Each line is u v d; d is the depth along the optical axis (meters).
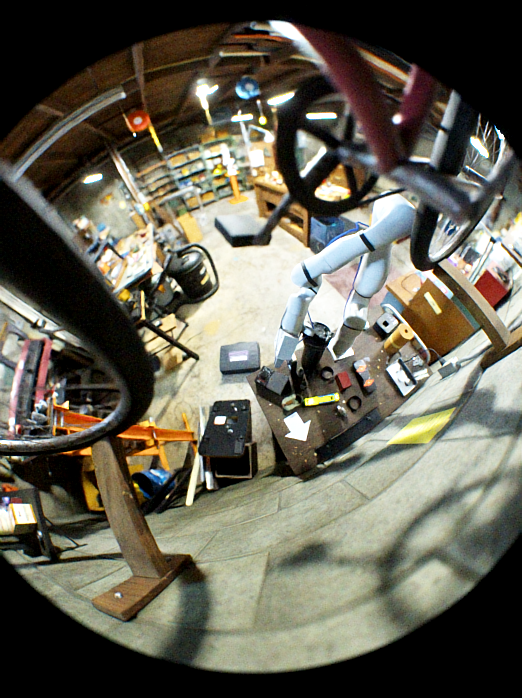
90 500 0.920
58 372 1.355
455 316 0.627
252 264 2.524
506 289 0.305
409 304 0.941
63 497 0.854
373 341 0.879
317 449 0.706
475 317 0.256
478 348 0.383
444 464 0.158
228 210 3.756
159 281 1.895
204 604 0.083
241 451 1.137
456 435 0.189
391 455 0.339
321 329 0.639
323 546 0.166
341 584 0.076
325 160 0.132
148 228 2.058
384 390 0.756
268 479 0.867
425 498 0.130
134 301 1.278
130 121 0.689
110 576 0.113
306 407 0.805
